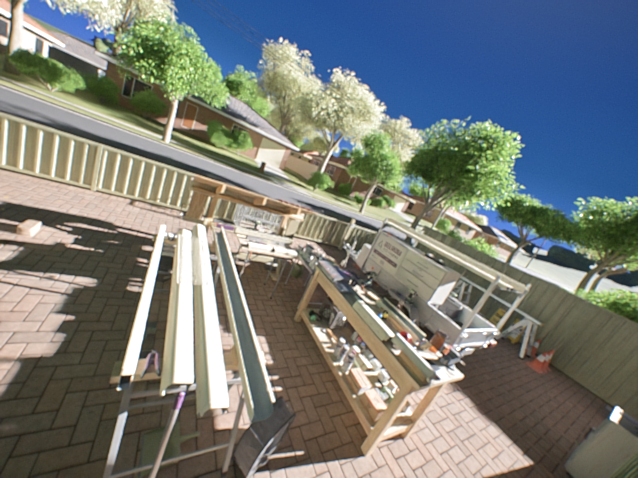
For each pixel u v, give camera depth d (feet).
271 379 7.593
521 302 21.453
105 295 7.958
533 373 16.192
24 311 6.436
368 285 10.286
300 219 14.491
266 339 9.083
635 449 7.878
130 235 11.837
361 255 17.918
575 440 11.124
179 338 4.437
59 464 4.250
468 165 34.253
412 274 13.147
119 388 3.543
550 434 10.781
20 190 11.571
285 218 14.004
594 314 17.822
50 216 10.652
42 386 5.145
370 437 6.527
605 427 8.449
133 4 86.549
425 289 12.308
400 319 8.371
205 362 4.224
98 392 5.448
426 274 12.434
